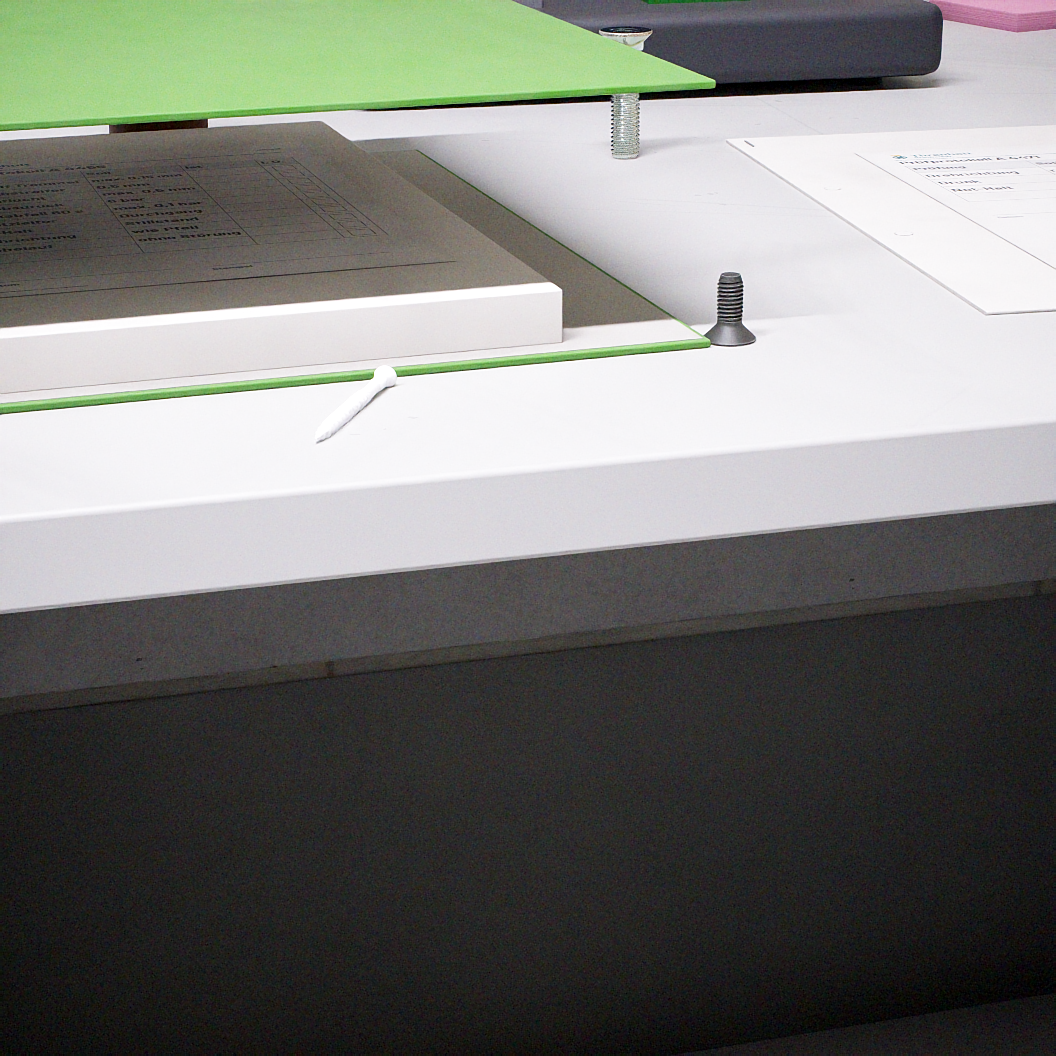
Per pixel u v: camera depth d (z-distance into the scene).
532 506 0.599
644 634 1.597
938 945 1.744
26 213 0.791
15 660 1.357
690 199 0.897
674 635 1.603
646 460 0.603
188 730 1.527
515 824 1.614
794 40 1.105
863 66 1.116
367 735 1.563
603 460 0.601
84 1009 1.570
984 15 1.327
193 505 0.574
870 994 1.741
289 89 0.661
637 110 0.966
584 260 0.793
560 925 1.650
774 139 1.004
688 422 0.629
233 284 0.698
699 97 1.113
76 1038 1.575
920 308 0.740
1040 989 1.783
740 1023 1.717
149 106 0.637
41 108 0.635
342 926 1.603
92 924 1.552
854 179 0.923
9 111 0.631
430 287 0.693
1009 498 0.636
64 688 1.370
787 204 0.887
